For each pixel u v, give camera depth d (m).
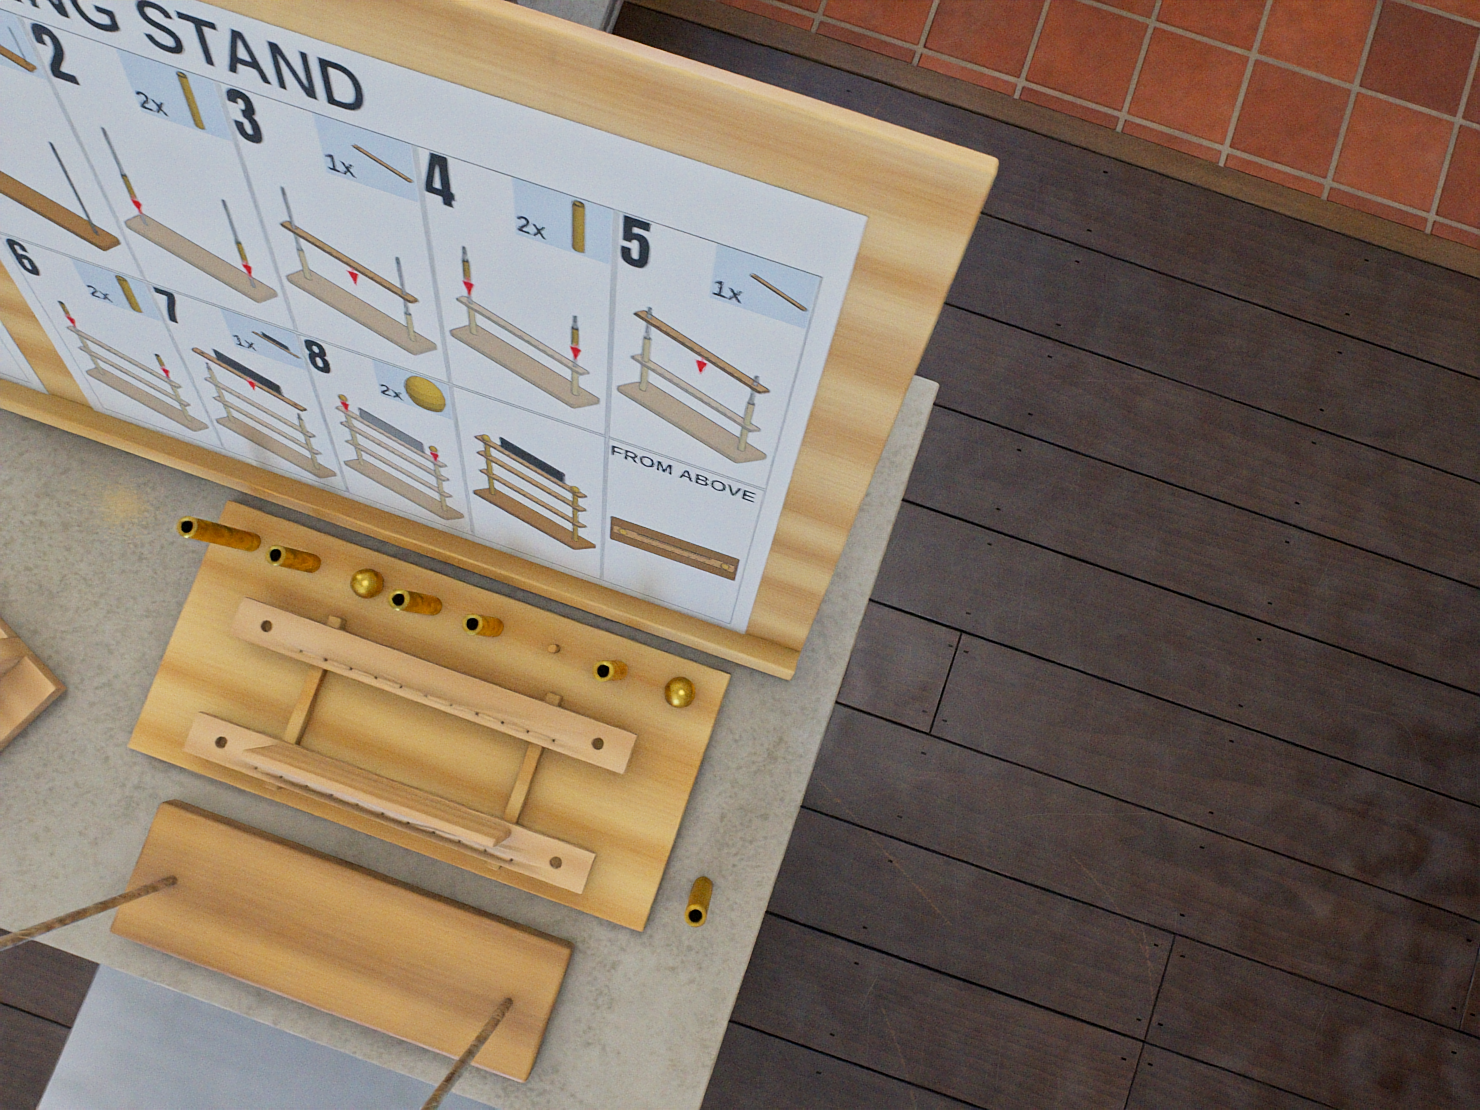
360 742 0.586
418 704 0.589
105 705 0.596
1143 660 1.361
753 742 0.596
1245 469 1.394
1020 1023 1.305
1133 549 1.379
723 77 0.313
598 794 0.584
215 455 0.590
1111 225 1.434
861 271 0.353
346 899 0.568
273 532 0.601
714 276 0.374
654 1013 0.578
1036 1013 1.307
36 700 0.584
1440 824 1.339
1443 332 1.419
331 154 0.379
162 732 0.586
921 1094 1.294
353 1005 0.562
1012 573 1.374
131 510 0.609
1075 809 1.338
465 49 0.327
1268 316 1.420
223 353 0.507
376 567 0.599
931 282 0.348
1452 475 1.395
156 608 0.603
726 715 0.598
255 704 0.589
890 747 1.346
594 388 0.445
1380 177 1.446
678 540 0.523
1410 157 1.450
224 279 0.459
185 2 0.343
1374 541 1.383
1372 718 1.354
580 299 0.403
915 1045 1.301
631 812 0.583
